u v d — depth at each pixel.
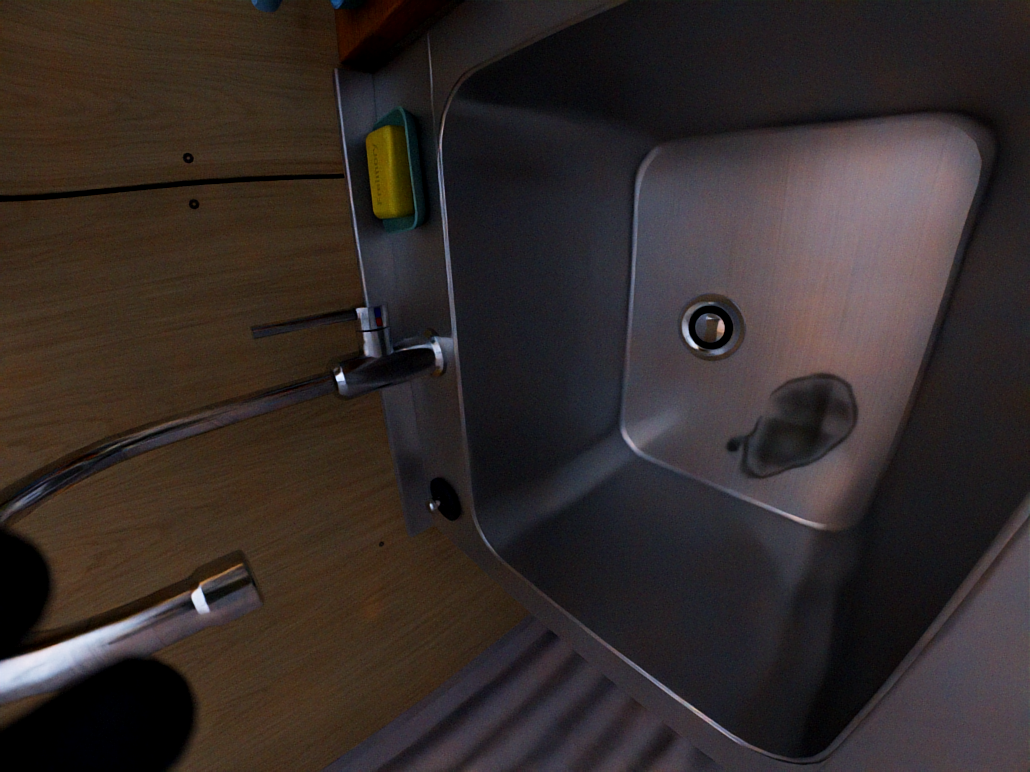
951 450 0.187
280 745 0.497
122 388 0.295
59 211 0.236
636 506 0.488
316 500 0.447
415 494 0.527
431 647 0.664
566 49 0.219
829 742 0.191
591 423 0.547
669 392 0.513
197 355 0.330
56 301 0.249
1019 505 0.112
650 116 0.338
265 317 0.361
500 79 0.266
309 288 0.381
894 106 0.245
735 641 0.313
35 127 0.215
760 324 0.401
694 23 0.179
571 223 0.416
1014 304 0.157
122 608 0.114
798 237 0.348
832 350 0.353
